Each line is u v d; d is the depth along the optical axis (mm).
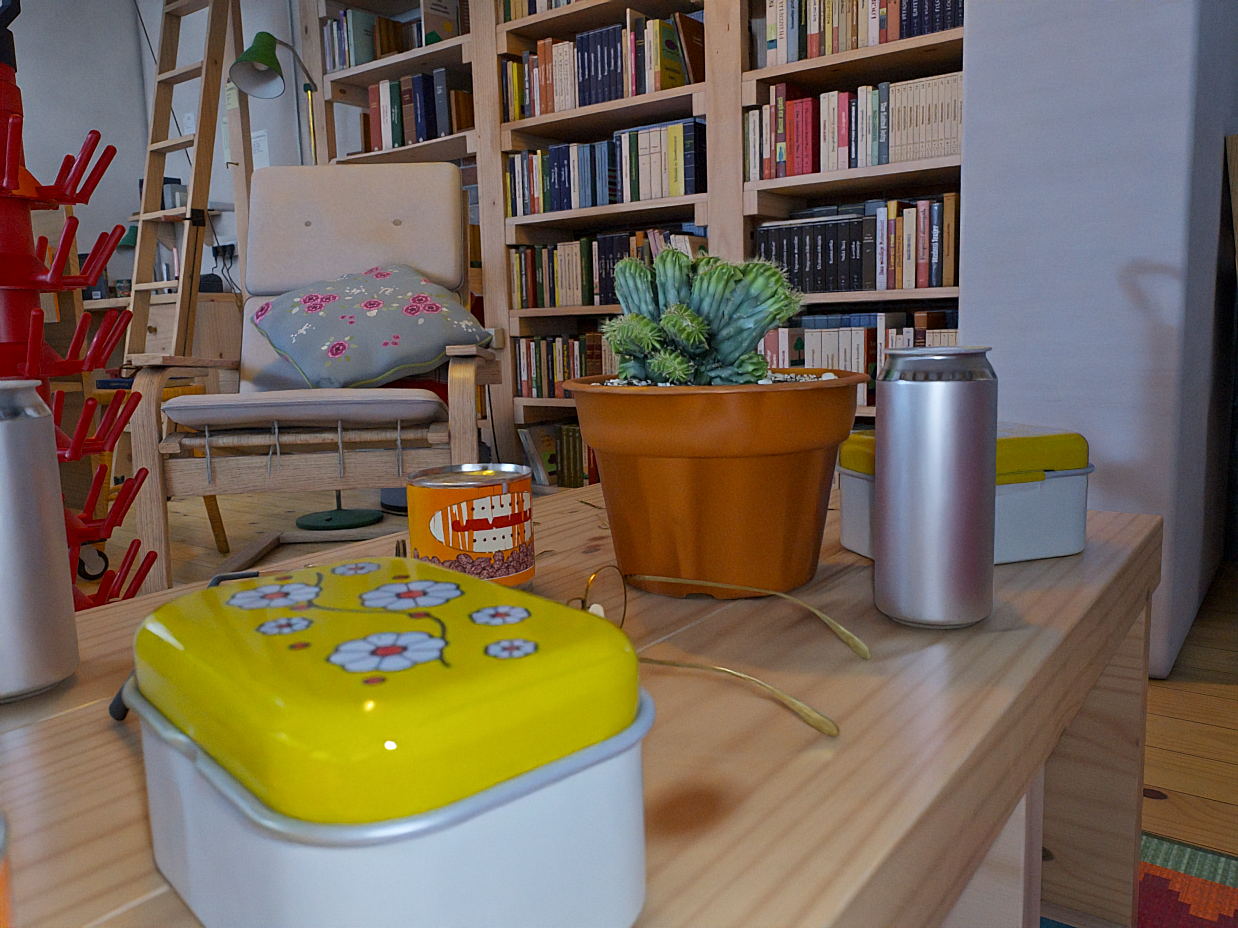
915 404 524
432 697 237
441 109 3369
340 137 4156
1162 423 1439
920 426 524
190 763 279
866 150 2465
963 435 520
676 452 582
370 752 224
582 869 264
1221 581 2012
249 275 2398
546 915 256
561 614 299
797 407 577
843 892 299
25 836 349
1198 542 1722
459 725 234
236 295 4109
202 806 275
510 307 3268
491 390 3355
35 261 890
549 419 3396
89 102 4829
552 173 3088
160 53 3635
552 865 256
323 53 3683
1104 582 628
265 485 1923
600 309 3026
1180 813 1100
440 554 614
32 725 450
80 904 306
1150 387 1442
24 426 469
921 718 426
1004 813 444
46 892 314
